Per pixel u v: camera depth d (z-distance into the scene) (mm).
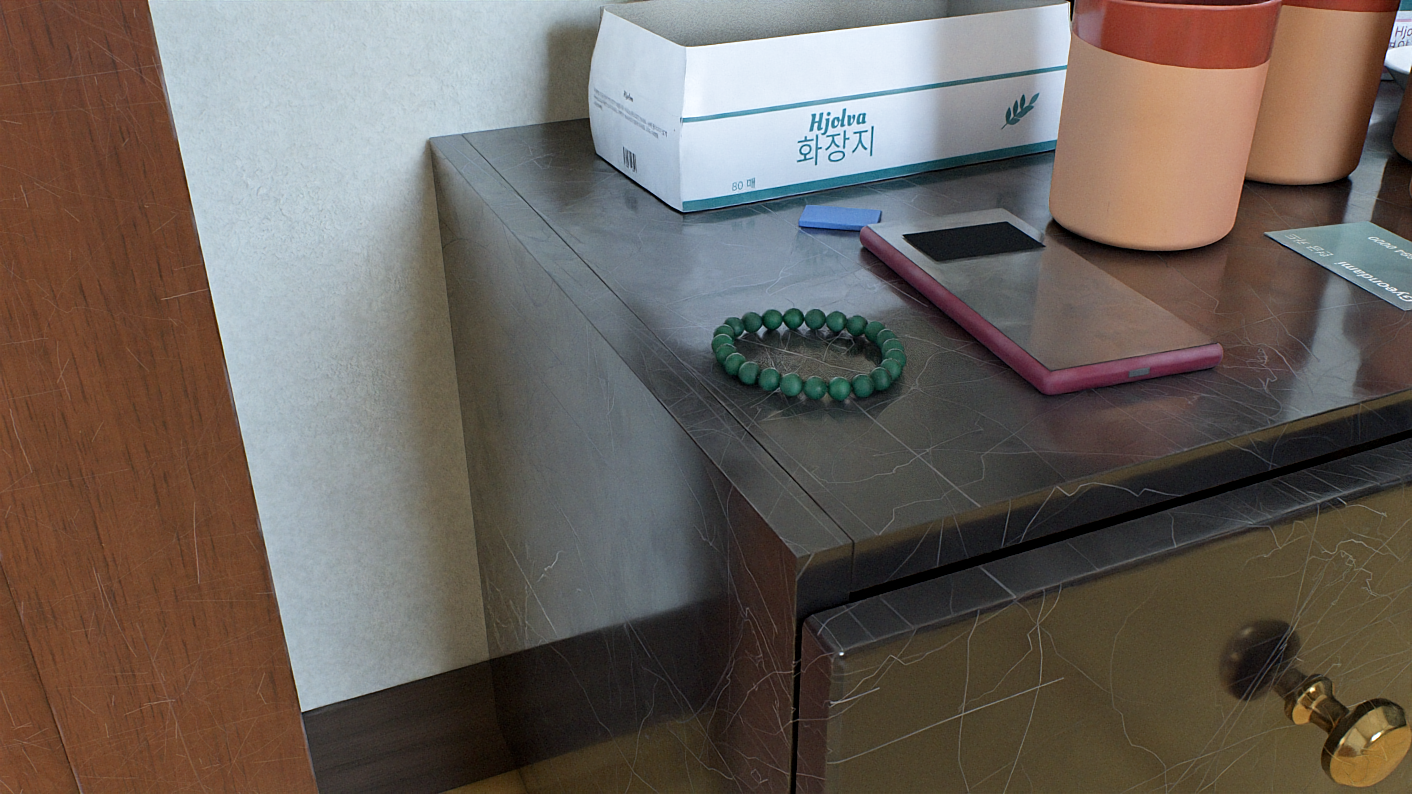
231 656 618
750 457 380
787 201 587
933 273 483
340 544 779
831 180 599
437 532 805
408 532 796
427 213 708
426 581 818
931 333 457
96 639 584
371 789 869
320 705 827
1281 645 417
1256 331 457
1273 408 405
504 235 568
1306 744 454
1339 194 590
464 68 680
